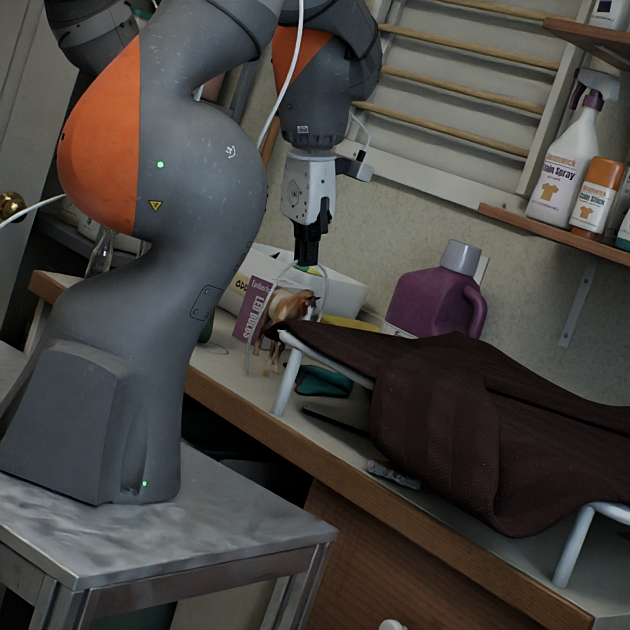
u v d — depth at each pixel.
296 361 1.641
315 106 1.712
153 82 1.284
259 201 1.331
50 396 1.256
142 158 1.266
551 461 1.333
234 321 2.275
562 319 2.051
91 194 1.285
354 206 2.441
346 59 1.674
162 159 1.267
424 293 2.064
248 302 2.094
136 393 1.307
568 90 2.071
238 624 1.731
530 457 1.344
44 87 2.525
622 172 1.805
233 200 1.301
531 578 1.309
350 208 2.448
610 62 1.988
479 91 2.192
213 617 1.771
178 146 1.272
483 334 2.166
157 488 1.341
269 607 1.475
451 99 2.287
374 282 2.373
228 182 1.293
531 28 2.174
